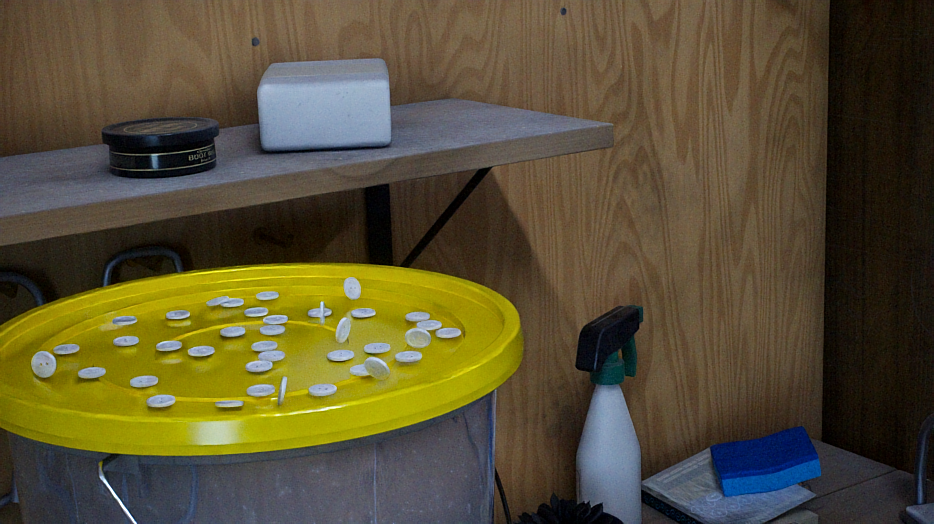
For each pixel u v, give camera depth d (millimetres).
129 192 1055
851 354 1785
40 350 926
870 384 1768
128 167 1104
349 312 991
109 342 953
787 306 1767
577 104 1542
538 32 1499
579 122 1279
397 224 1446
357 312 980
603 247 1595
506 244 1523
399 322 971
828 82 1744
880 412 1763
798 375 1799
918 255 1693
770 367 1769
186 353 922
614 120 1573
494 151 1204
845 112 1731
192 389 850
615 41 1555
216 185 1074
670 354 1676
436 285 1023
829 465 1698
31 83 1226
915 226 1682
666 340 1669
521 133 1235
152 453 771
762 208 1716
